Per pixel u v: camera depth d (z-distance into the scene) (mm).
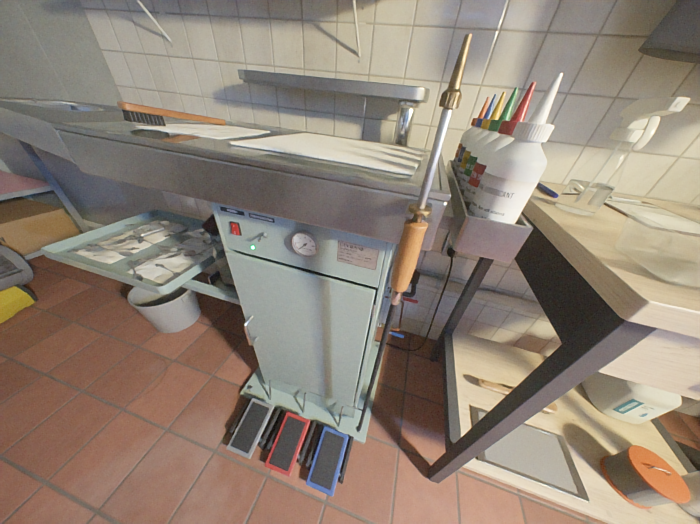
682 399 1002
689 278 265
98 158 421
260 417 810
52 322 1108
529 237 528
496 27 563
